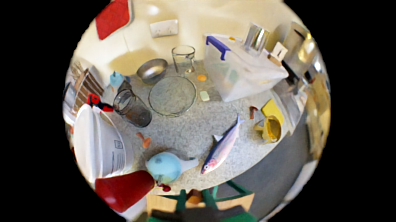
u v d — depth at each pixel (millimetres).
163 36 266
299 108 358
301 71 189
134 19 133
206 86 356
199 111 297
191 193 94
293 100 406
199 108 303
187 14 200
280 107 354
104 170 50
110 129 136
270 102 335
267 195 473
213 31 297
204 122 279
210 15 216
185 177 188
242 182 764
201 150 235
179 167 131
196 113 293
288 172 623
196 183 180
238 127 278
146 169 182
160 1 108
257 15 175
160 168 101
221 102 323
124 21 103
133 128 241
